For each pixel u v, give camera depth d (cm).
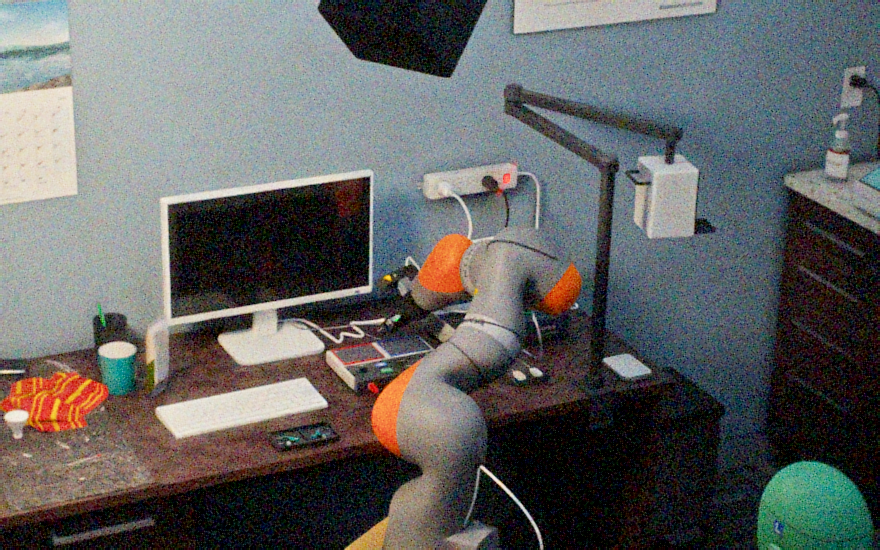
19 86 406.8
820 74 505.9
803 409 524.4
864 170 516.9
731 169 504.2
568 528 481.9
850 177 511.2
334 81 441.1
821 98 509.1
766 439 546.5
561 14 460.9
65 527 376.8
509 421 411.2
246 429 400.8
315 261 436.6
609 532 462.0
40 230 421.8
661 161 416.1
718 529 510.8
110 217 428.3
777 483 274.0
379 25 163.8
